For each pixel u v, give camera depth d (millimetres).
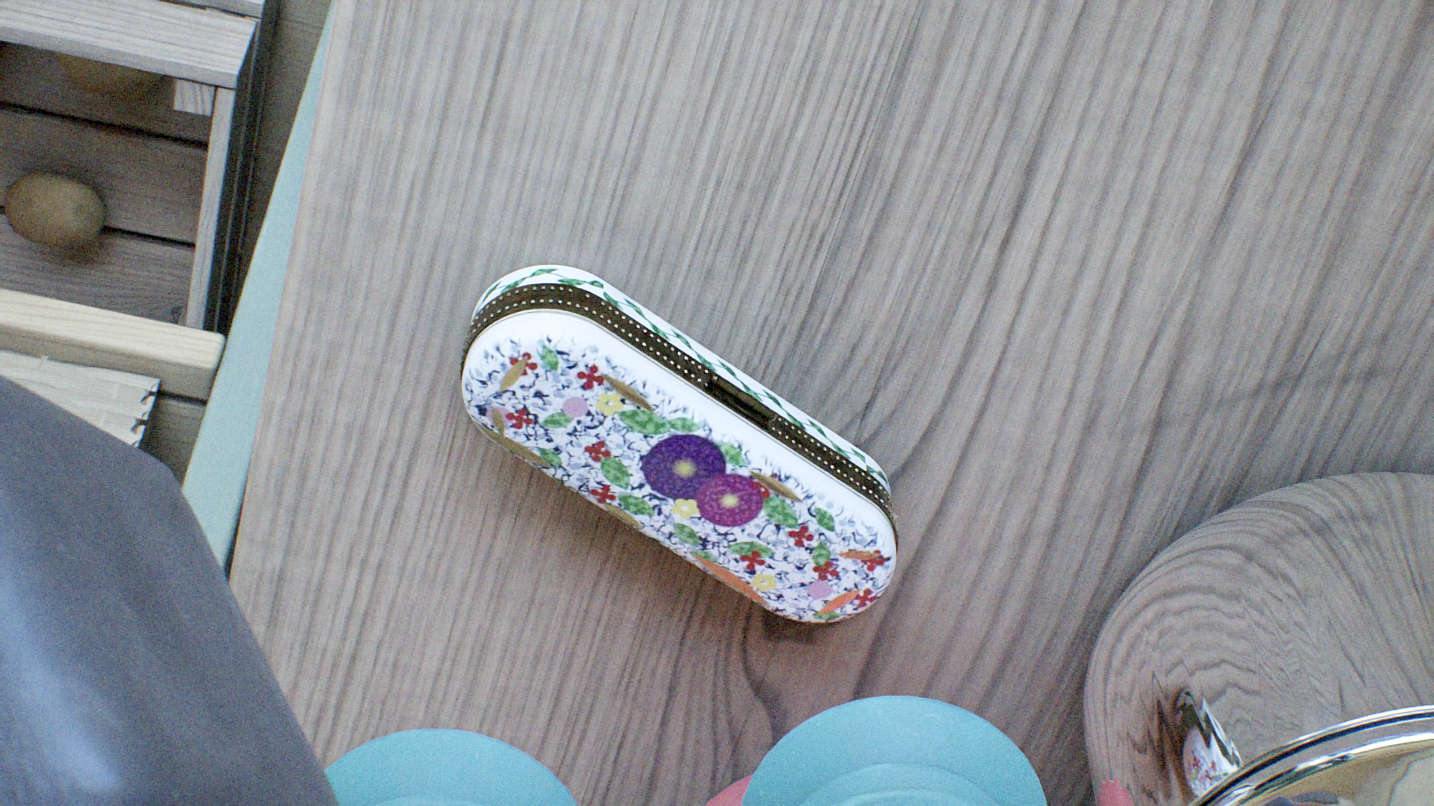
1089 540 365
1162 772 329
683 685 385
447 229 328
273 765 96
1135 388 346
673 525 338
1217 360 342
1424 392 346
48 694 83
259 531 364
